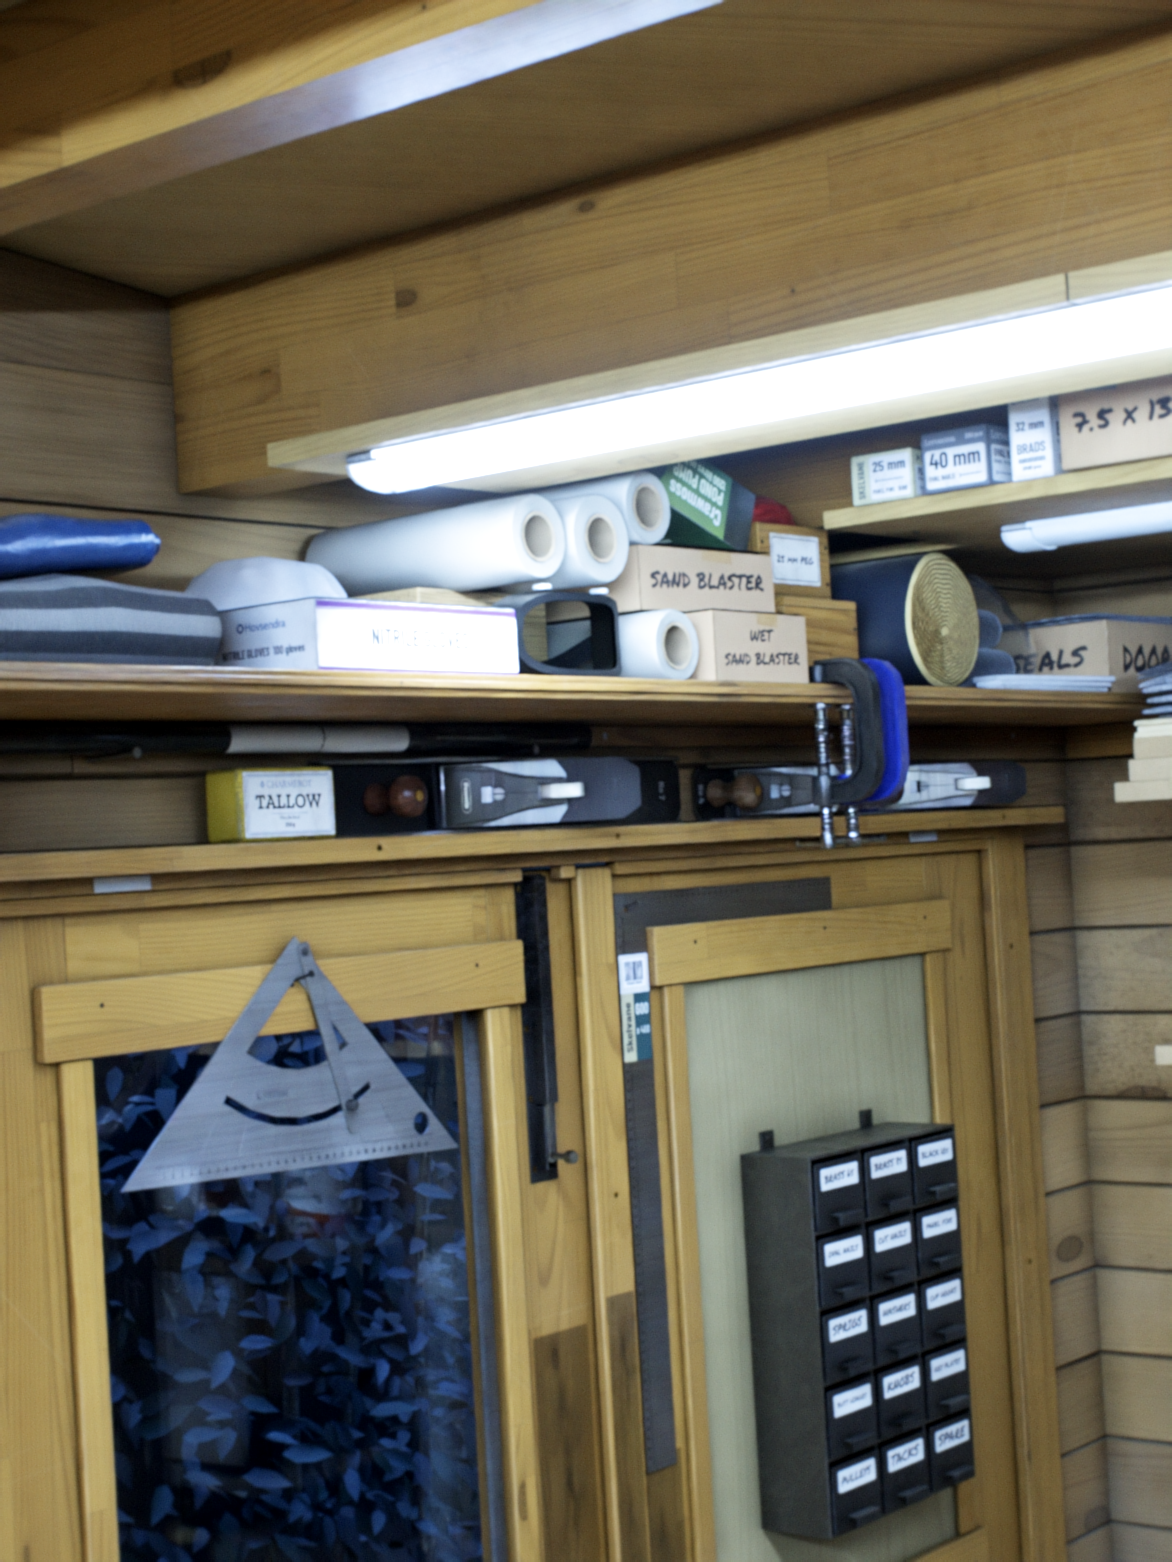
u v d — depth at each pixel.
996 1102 3.148
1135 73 1.587
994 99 1.652
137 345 2.149
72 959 2.044
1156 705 2.933
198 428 2.155
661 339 1.833
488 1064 2.423
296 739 2.194
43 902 2.002
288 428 2.084
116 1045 2.058
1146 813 3.293
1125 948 3.316
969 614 2.676
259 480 2.124
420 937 2.366
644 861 2.604
